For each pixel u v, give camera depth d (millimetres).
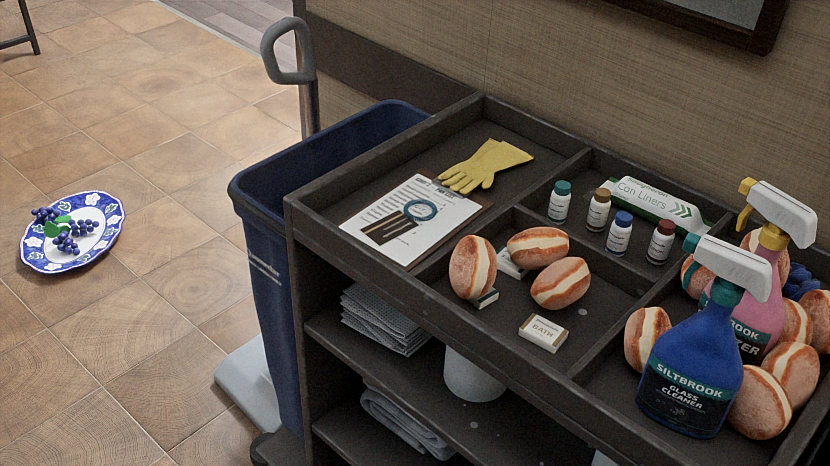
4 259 2566
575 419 940
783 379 920
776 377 927
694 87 1224
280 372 1644
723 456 913
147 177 2954
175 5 4189
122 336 2322
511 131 1461
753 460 910
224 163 3046
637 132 1336
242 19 4082
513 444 1180
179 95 3443
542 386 956
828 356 1044
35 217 2688
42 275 2513
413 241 1190
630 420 888
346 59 1786
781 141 1166
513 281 1136
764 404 887
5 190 2857
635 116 1324
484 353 1009
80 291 2463
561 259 1078
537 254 1072
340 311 1386
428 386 1261
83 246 2615
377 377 1272
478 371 1191
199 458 2005
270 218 1303
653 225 1253
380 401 1515
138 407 2123
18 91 3416
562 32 1348
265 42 1543
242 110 3363
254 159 3075
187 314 2403
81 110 3313
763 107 1161
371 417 1571
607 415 896
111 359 2251
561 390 933
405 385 1261
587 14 1297
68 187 2886
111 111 3316
